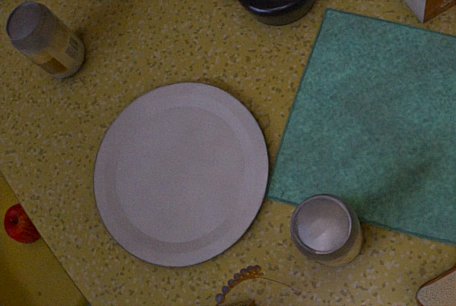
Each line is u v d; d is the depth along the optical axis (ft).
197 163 2.075
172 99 2.139
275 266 1.981
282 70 2.220
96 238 1.984
